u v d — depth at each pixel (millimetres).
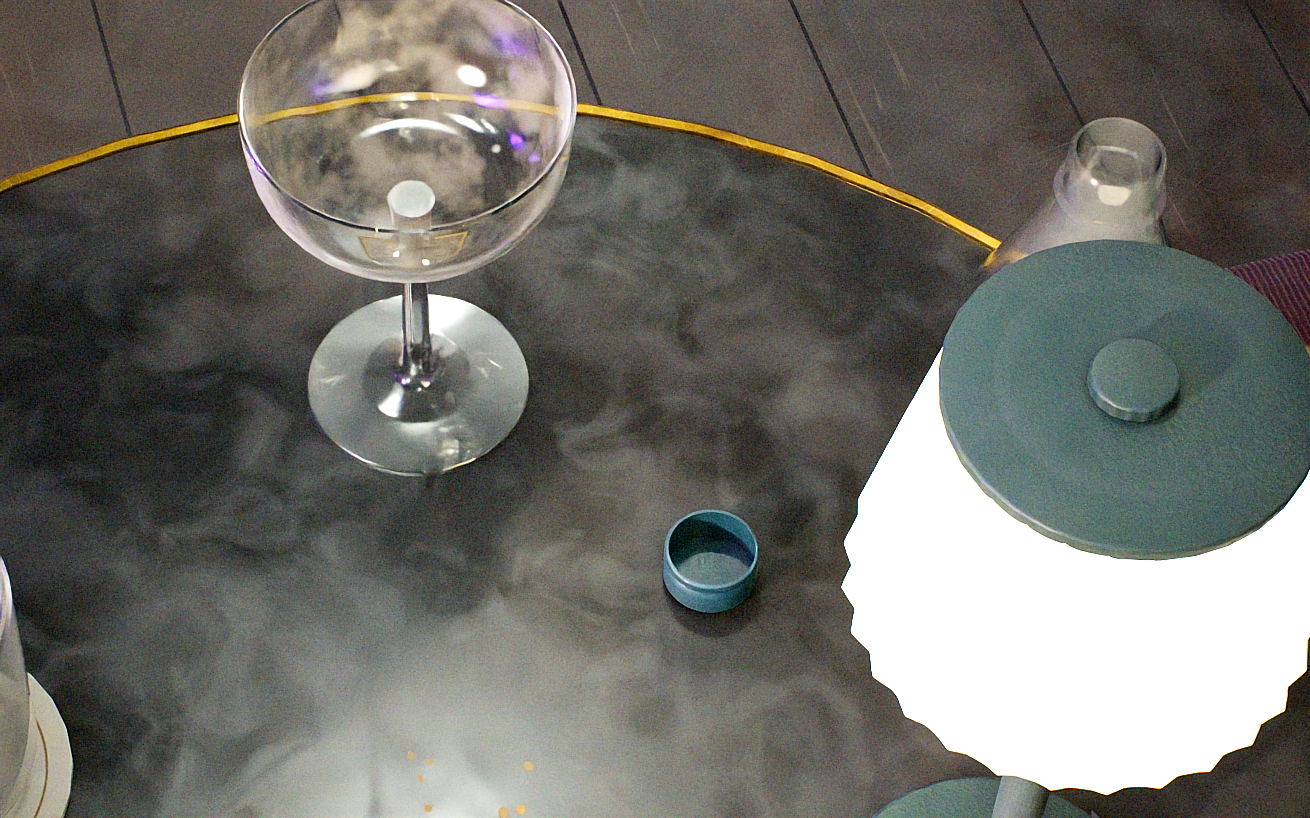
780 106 1654
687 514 982
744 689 947
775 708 944
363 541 972
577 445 996
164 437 992
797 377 1014
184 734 931
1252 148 1650
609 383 1010
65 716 933
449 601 961
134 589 959
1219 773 936
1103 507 672
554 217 1048
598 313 1026
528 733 936
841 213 1054
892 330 1027
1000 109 1658
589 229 1046
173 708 936
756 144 1068
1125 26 1696
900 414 1007
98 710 934
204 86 1648
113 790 919
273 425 996
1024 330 697
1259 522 673
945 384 690
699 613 962
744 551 972
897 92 1663
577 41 1675
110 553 966
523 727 937
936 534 699
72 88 1644
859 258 1043
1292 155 1648
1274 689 728
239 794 920
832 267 1041
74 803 916
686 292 1032
